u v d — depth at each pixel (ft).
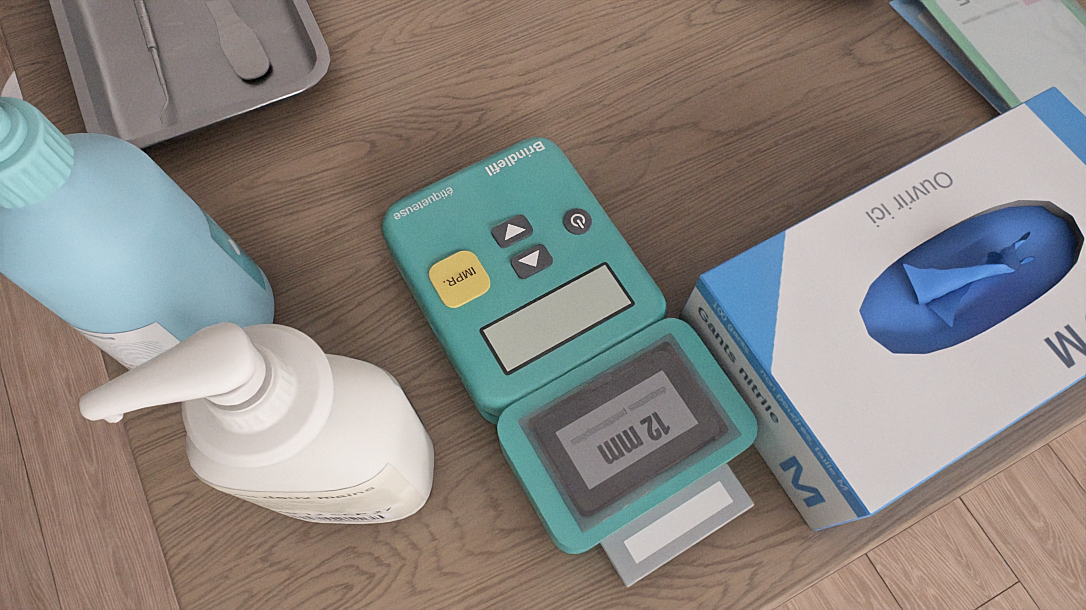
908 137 1.454
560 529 1.051
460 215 1.246
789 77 1.507
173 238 0.961
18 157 0.776
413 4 1.569
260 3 1.560
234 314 1.145
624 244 1.232
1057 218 1.164
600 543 1.109
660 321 1.176
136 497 3.898
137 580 3.741
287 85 1.402
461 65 1.507
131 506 3.880
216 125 1.420
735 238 1.361
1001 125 1.204
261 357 0.696
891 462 0.989
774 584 1.131
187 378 0.637
